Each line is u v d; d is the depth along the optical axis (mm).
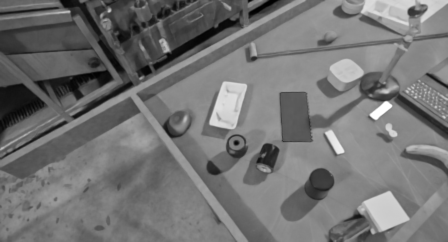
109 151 1899
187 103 1160
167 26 1937
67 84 2311
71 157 1903
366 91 1088
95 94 1942
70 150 1143
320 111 1074
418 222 830
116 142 1932
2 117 2164
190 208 1633
